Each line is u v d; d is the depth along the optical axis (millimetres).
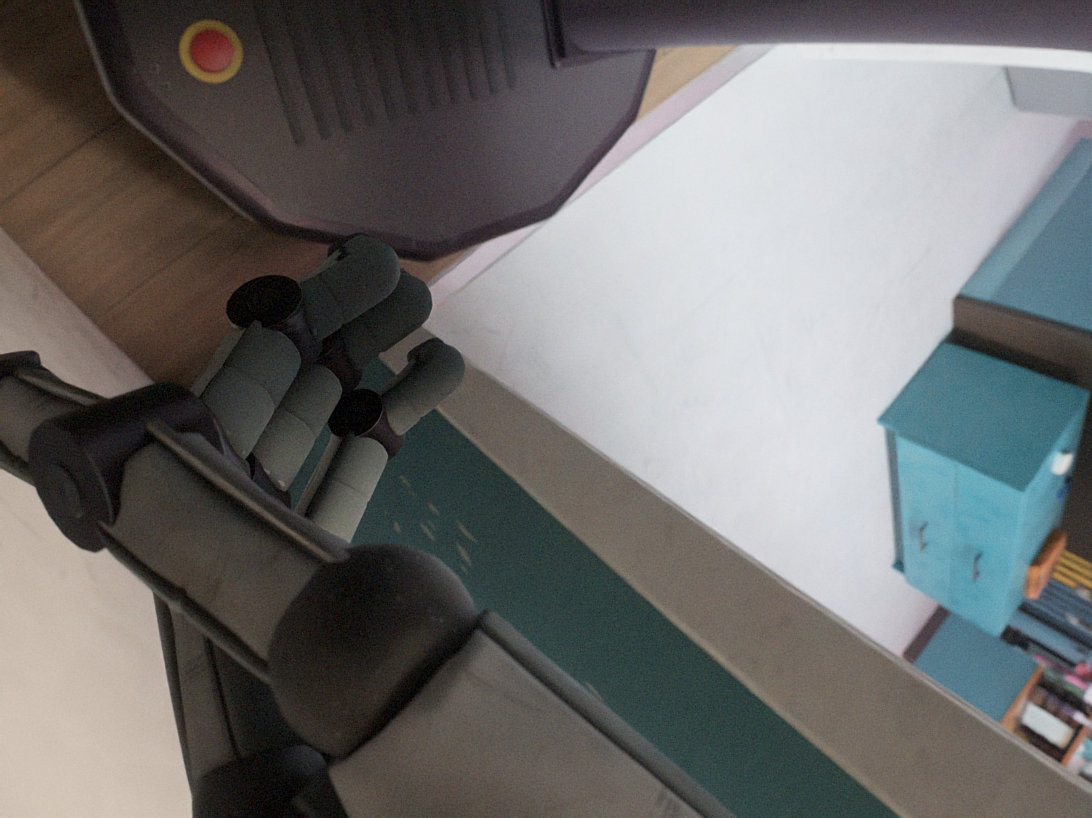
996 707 2799
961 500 1854
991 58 940
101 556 355
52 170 634
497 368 1066
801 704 313
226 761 70
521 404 571
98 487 67
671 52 1050
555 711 61
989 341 1999
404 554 68
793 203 1369
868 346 1780
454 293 970
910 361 1980
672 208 1171
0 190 611
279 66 513
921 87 1517
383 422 148
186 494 69
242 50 494
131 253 709
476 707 58
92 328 691
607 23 579
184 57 470
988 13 328
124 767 238
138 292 727
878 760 281
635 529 430
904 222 1674
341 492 139
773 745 317
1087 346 1712
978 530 1880
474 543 497
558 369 1145
